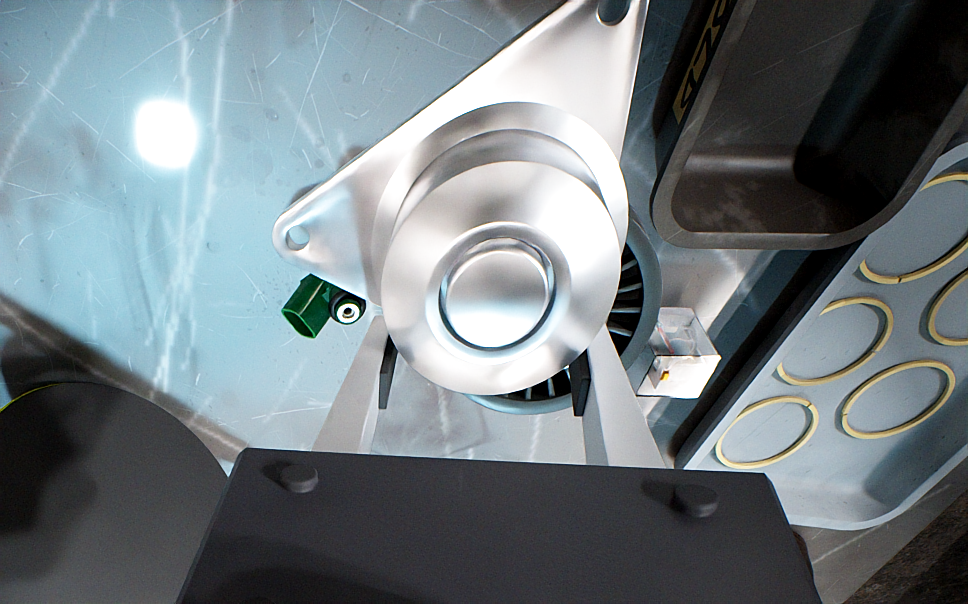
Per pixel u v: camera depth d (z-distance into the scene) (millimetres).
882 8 312
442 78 325
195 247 372
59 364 416
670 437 463
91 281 383
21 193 353
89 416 403
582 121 197
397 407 441
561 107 196
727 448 467
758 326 413
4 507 363
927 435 459
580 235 180
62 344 407
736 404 416
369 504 133
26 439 379
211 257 376
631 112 337
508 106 197
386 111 333
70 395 399
